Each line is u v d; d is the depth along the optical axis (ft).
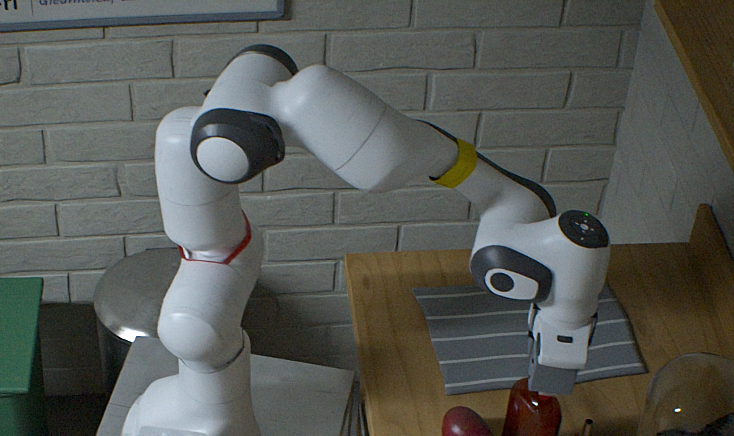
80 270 10.350
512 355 7.619
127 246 10.218
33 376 9.517
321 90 5.725
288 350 11.098
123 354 9.639
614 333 7.733
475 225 10.287
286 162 9.748
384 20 8.955
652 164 9.066
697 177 8.249
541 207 6.207
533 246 5.963
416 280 8.022
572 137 9.750
